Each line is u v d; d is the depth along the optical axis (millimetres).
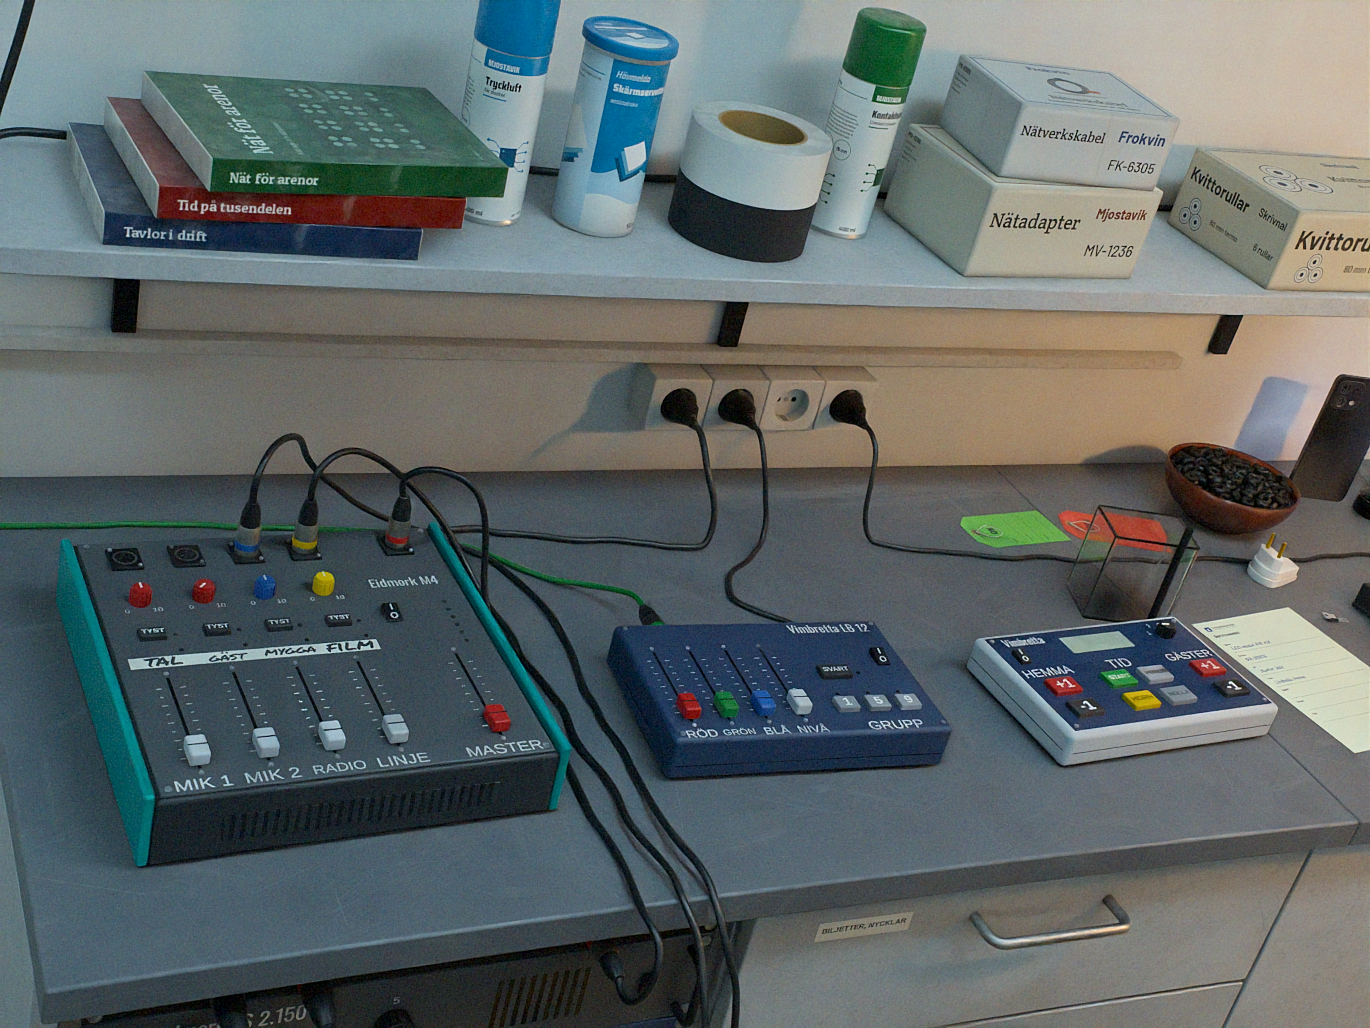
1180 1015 1765
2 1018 1354
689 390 1867
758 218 1602
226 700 1352
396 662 1437
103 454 1684
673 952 1461
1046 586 1909
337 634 1452
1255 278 1868
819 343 1940
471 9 1593
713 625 1617
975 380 2055
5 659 1438
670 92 1710
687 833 1435
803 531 1894
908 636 1762
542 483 1859
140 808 1251
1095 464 2194
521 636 1616
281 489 1738
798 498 1954
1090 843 1544
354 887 1304
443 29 1592
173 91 1436
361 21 1561
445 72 1614
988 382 2065
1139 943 1674
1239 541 2099
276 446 1501
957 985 1600
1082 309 1756
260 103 1458
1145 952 1685
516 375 1811
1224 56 1946
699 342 1877
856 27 1652
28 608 1499
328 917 1274
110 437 1677
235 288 1646
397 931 1277
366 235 1433
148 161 1375
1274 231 1845
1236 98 1983
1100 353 2091
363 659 1431
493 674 1452
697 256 1605
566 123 1685
